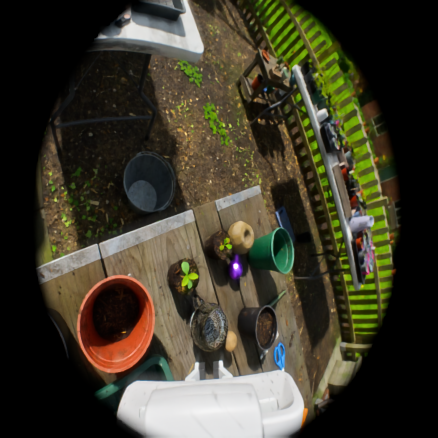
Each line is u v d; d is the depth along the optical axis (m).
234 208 0.527
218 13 2.187
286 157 2.420
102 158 1.026
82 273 0.278
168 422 0.069
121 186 1.072
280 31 2.269
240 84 2.027
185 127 1.459
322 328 2.238
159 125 1.312
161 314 0.348
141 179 1.135
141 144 1.198
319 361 2.072
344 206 1.352
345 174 1.323
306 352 1.921
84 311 0.209
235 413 0.072
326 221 2.461
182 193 1.325
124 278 0.232
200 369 0.214
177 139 1.386
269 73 1.653
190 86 1.583
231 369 0.418
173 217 0.403
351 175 1.424
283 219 2.037
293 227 2.192
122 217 1.042
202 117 1.598
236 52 2.213
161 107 1.353
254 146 1.997
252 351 0.468
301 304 2.010
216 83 1.817
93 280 0.287
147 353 0.316
